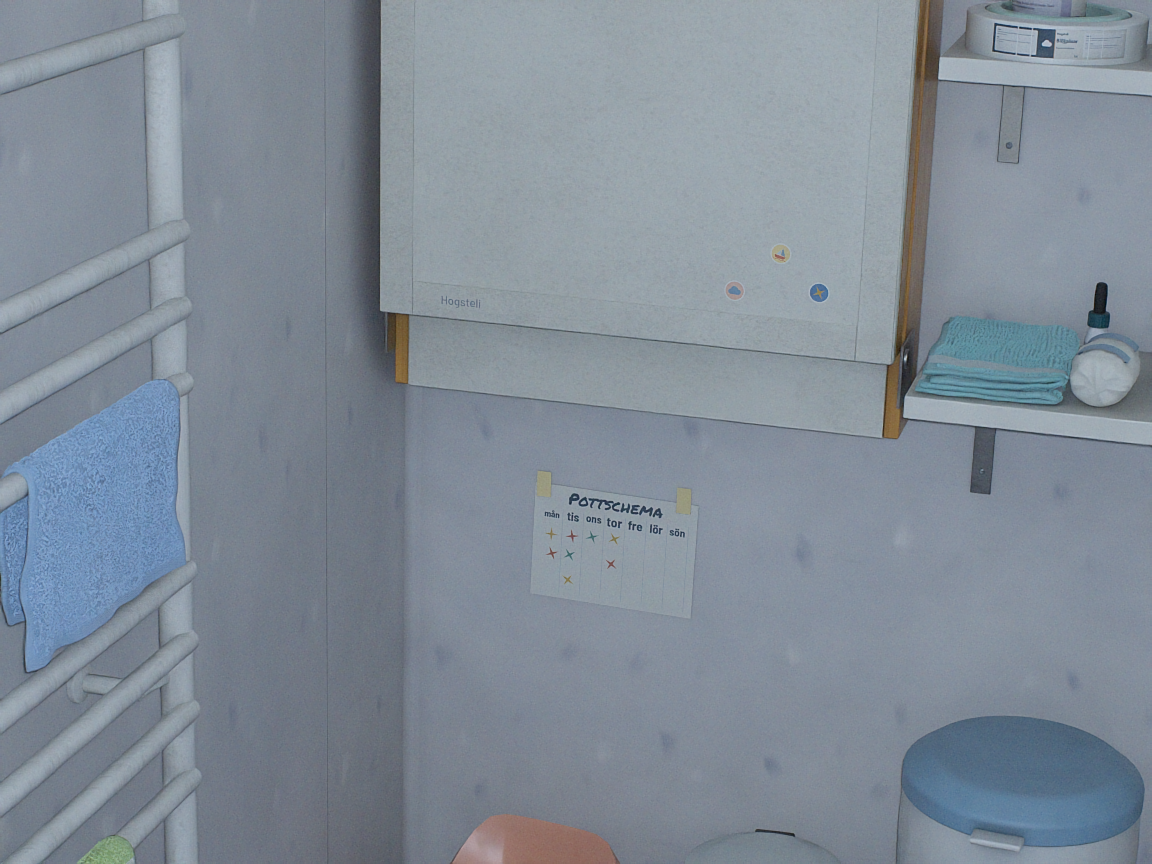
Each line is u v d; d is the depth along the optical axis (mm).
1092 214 2761
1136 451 2825
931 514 2918
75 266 1969
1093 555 2876
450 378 2905
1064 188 2761
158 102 2099
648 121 2683
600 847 3022
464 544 3106
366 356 2900
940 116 2777
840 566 2970
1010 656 2941
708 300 2724
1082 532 2871
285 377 2662
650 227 2718
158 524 2143
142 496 2087
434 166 2770
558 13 2676
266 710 2718
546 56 2694
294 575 2754
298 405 2708
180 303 2148
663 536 3023
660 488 3007
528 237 2762
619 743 3125
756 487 2971
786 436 2941
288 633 2756
